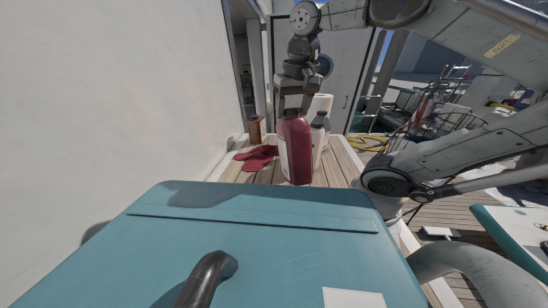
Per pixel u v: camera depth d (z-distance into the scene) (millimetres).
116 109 280
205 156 577
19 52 179
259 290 104
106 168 269
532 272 788
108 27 263
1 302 175
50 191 207
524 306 68
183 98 449
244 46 2198
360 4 170
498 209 1089
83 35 232
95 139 252
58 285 109
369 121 4362
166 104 390
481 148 184
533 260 809
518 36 146
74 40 223
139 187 329
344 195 177
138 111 320
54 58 205
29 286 194
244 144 831
